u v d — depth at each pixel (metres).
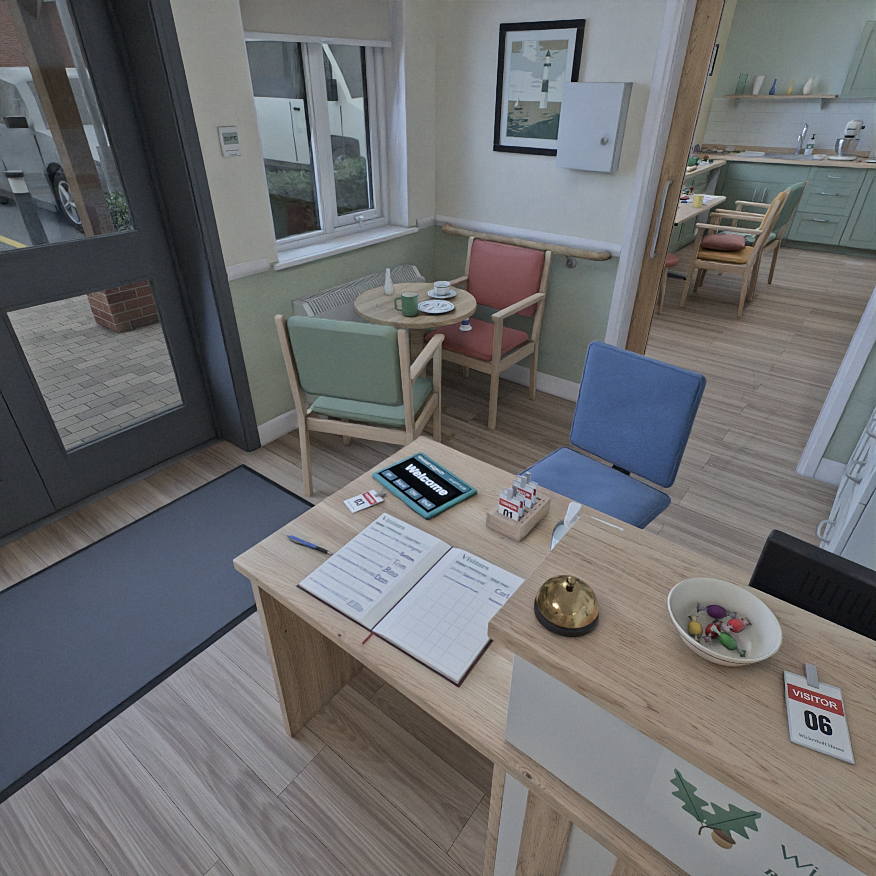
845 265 6.064
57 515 2.600
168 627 2.072
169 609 2.141
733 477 2.877
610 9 2.581
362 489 1.564
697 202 4.884
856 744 0.634
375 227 3.446
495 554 1.354
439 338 2.611
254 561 1.331
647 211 2.869
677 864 0.828
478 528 1.431
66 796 1.608
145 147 2.396
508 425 3.294
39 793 1.616
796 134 6.625
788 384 3.748
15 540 2.468
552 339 3.465
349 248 3.091
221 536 2.477
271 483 2.807
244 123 2.442
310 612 1.206
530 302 3.065
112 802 1.593
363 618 1.181
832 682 0.696
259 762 1.678
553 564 0.855
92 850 1.500
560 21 2.703
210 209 2.428
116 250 2.448
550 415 3.395
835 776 0.605
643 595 0.806
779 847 0.693
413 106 3.167
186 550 2.404
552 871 1.043
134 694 1.857
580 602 0.737
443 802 1.589
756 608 0.743
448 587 1.250
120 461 2.776
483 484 1.586
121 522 2.566
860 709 0.668
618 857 0.860
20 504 2.490
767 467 2.953
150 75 2.195
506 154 3.154
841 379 2.619
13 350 2.278
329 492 2.754
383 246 3.340
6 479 2.411
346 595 1.232
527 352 3.269
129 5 2.099
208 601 2.173
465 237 3.542
